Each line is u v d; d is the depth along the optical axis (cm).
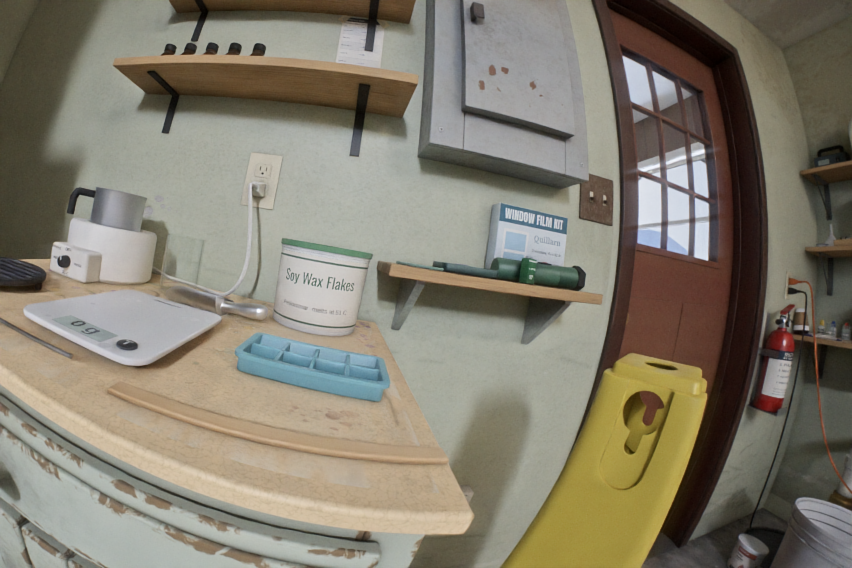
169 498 13.4
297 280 44.7
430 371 56.8
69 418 13.5
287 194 63.9
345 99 59.6
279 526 13.3
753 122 44.8
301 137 64.8
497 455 52.3
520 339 55.0
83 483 13.2
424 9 64.9
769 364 32.4
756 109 45.7
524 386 53.6
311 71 51.3
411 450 16.3
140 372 21.4
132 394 17.3
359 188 62.4
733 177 54.9
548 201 57.2
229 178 65.7
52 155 73.2
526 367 54.1
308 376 25.3
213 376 24.2
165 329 28.0
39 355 18.1
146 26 73.7
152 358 21.3
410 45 64.3
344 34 66.2
